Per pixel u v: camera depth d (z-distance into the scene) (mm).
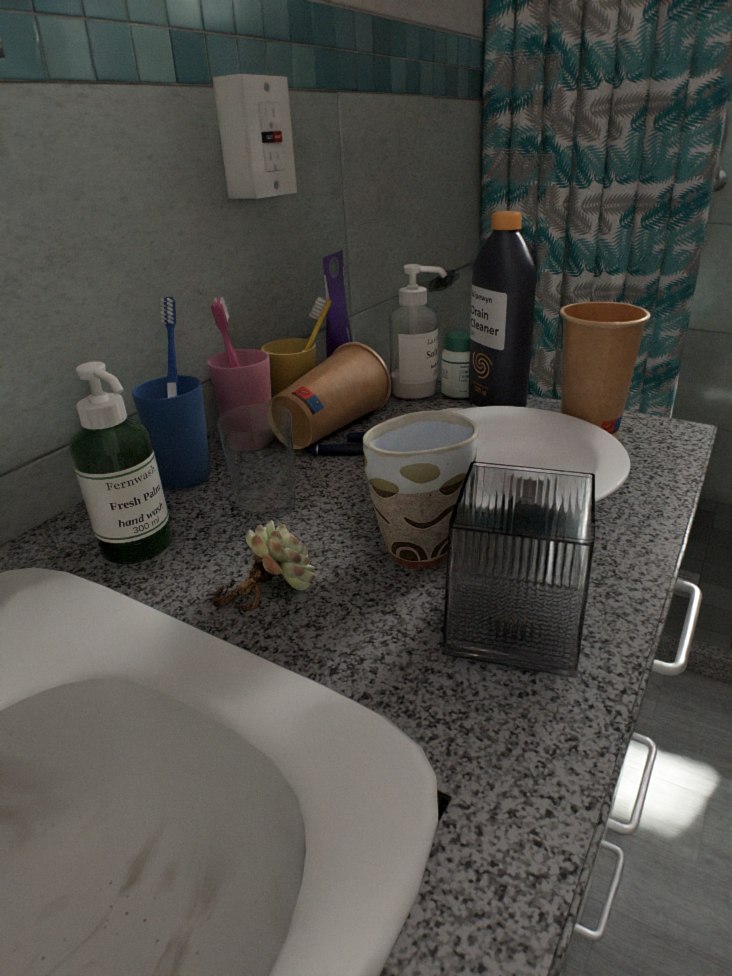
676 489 594
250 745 351
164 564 524
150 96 588
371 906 268
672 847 1129
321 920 264
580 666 406
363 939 257
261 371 665
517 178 1199
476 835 310
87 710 404
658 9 977
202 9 613
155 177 615
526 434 665
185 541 553
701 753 1299
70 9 503
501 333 707
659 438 691
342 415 696
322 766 331
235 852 391
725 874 1080
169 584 500
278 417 696
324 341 923
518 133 1160
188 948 366
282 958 252
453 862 299
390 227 1009
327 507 593
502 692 390
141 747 415
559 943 266
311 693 375
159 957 364
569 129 1119
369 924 262
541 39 1076
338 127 841
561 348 1311
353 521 570
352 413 711
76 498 619
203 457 633
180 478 626
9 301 519
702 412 1969
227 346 629
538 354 1340
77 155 541
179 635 424
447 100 1077
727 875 1078
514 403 747
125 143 578
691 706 1407
